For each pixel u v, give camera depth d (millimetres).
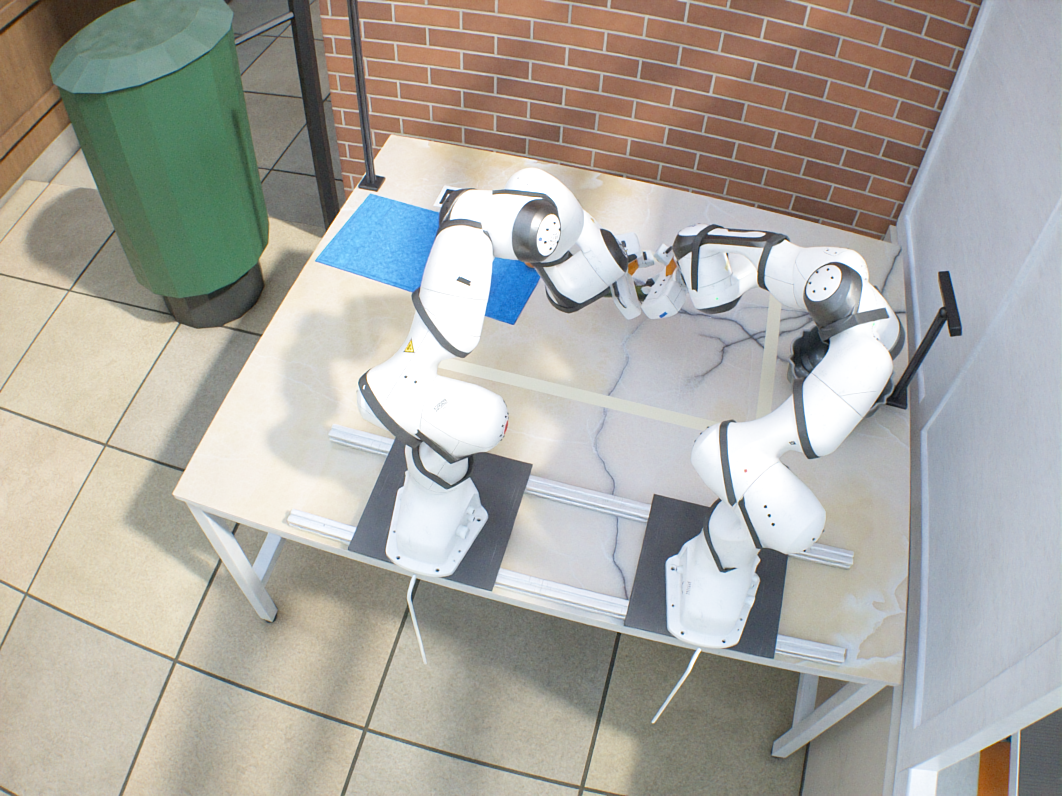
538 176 1393
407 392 1313
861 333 1220
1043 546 1197
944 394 1825
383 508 1621
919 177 2333
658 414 1828
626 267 1695
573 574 1590
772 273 1429
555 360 1910
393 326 1955
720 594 1434
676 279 1774
